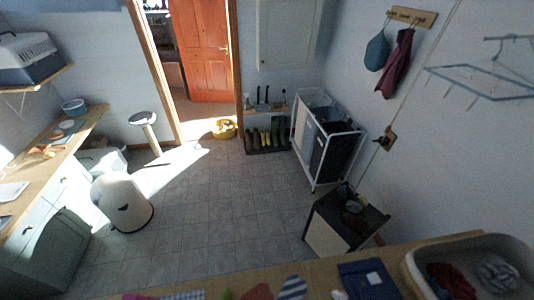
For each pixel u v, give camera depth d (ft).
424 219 4.471
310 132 7.162
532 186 2.779
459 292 2.618
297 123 8.470
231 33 6.844
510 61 2.853
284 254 5.892
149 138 8.189
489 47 3.059
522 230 2.929
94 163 6.891
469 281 2.828
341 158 6.494
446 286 2.681
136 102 7.973
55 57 5.965
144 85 7.581
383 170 5.538
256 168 8.468
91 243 6.198
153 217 6.831
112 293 5.225
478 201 3.425
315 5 6.172
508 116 2.938
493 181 3.195
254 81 8.163
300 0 6.024
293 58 7.157
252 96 8.600
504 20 2.866
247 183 7.876
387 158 5.344
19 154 5.645
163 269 5.632
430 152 4.161
